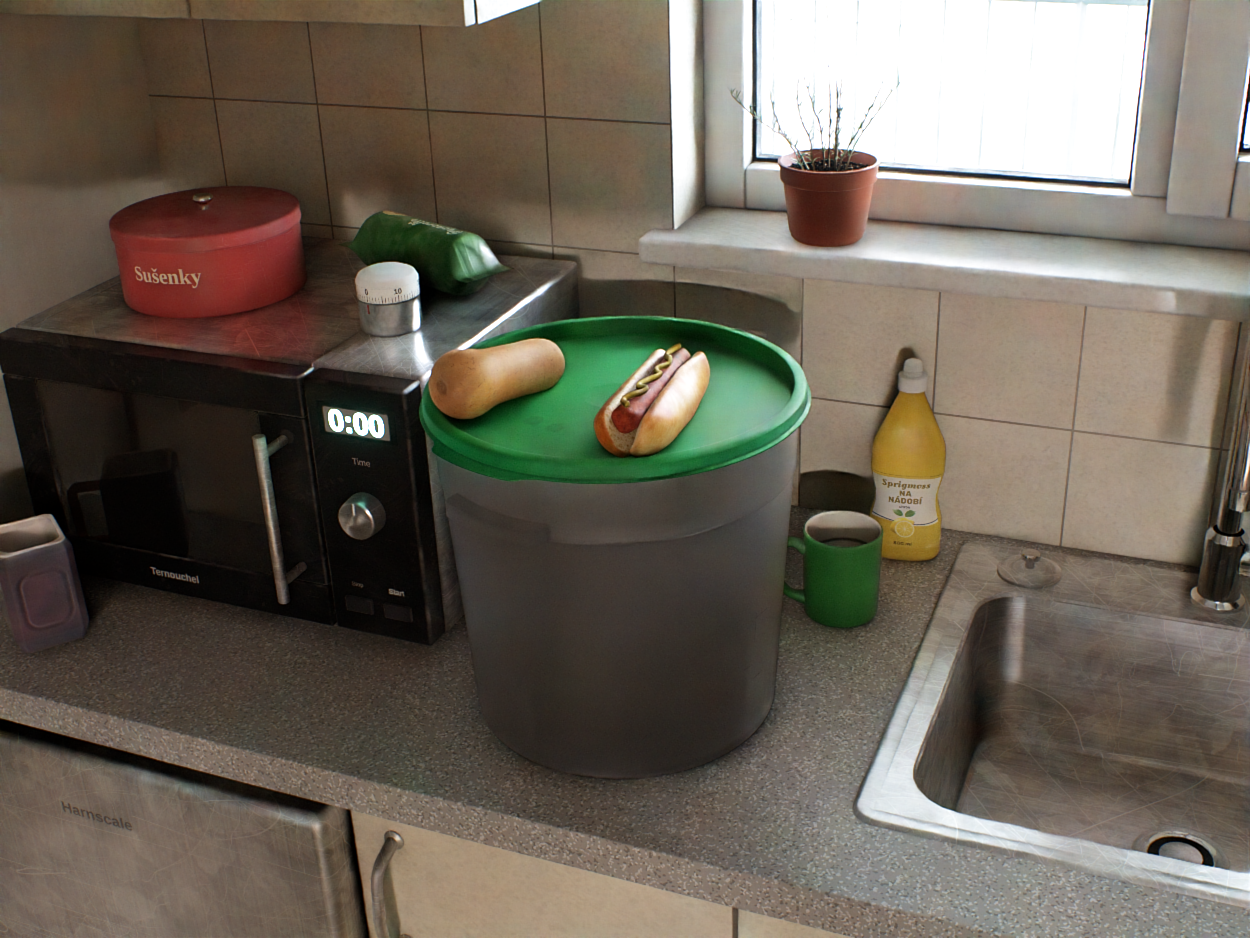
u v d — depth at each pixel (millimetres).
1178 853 1423
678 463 1135
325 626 1536
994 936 1111
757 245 1595
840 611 1486
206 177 1872
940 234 1609
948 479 1657
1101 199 1557
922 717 1354
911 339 1604
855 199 1555
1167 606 1509
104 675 1466
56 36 1694
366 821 1387
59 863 1542
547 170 1685
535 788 1285
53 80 1700
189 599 1595
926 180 1623
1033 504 1630
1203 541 1573
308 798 1344
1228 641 1476
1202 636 1484
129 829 1468
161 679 1457
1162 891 1142
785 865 1186
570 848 1243
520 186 1707
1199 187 1493
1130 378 1529
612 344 1397
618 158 1645
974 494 1652
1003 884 1157
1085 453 1582
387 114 1734
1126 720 1548
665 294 1694
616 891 1300
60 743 1474
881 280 1546
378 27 1690
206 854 1438
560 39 1612
